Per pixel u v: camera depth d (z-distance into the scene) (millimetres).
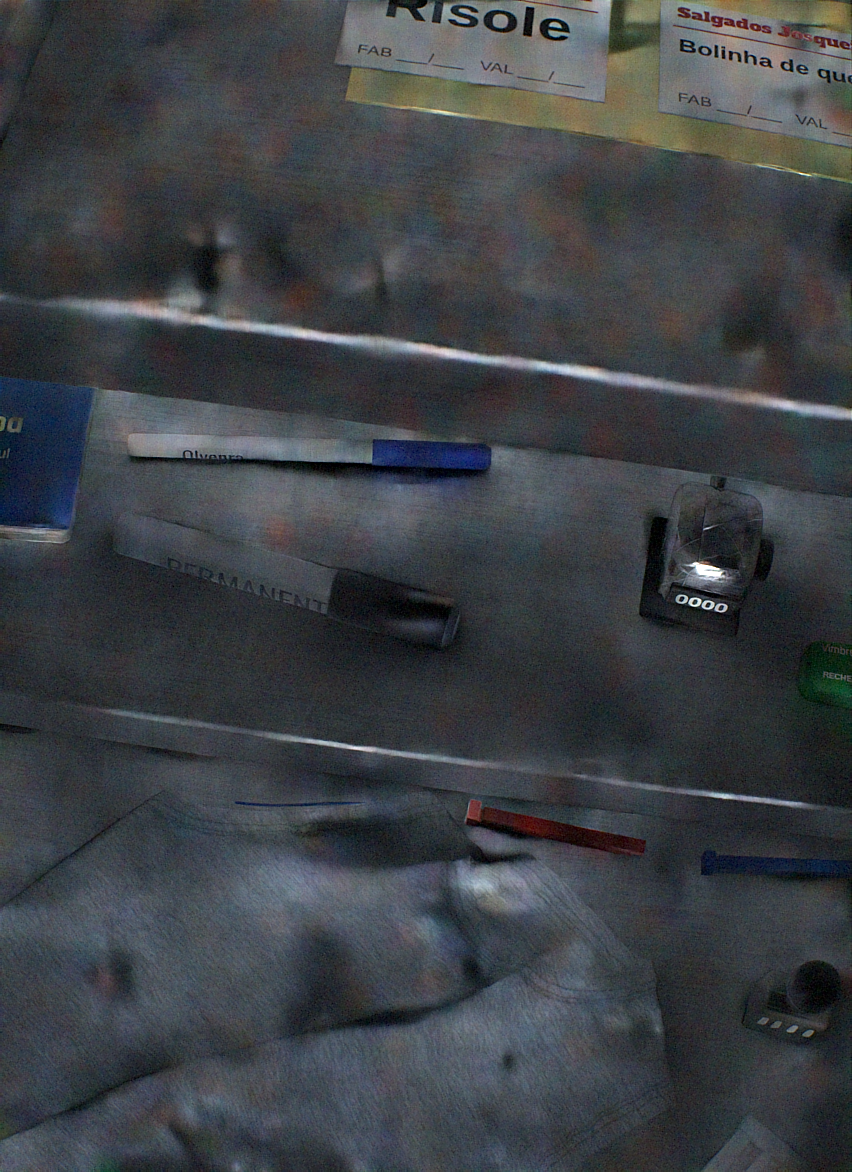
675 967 1035
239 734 596
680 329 319
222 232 321
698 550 593
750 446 326
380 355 314
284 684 604
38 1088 961
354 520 639
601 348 315
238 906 1027
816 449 324
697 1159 976
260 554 607
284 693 602
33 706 597
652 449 332
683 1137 982
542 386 317
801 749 609
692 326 319
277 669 606
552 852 1066
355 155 333
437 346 312
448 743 598
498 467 656
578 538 643
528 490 652
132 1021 987
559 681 614
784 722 613
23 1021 980
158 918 1018
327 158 332
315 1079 972
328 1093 975
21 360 328
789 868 1062
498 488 651
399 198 328
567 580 634
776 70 356
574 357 313
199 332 314
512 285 320
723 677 620
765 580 642
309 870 1022
